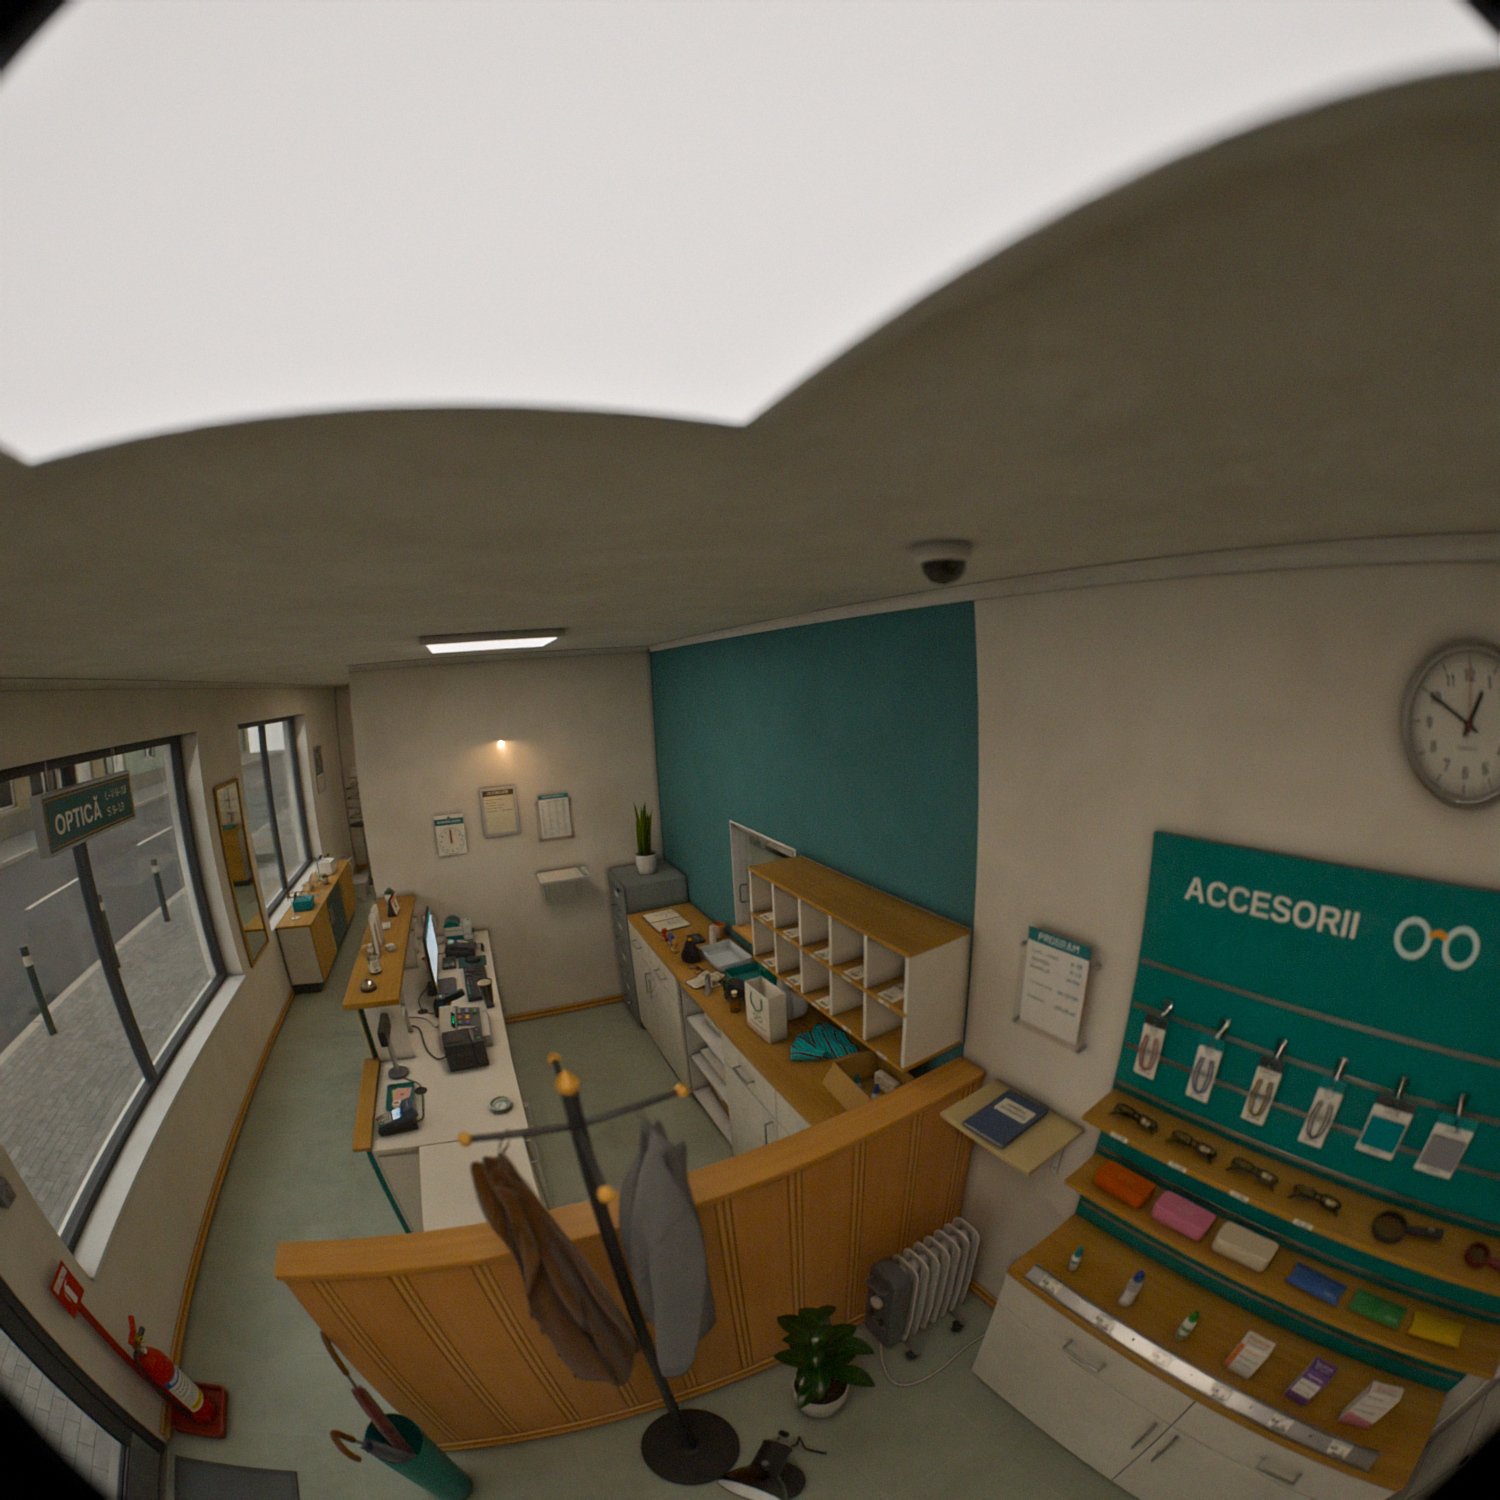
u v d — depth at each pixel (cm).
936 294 24.7
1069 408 44.4
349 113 9.2
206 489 39.7
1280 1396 42.6
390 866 351.2
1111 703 129.3
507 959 391.9
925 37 9.5
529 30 8.4
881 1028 187.9
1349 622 76.5
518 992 396.0
